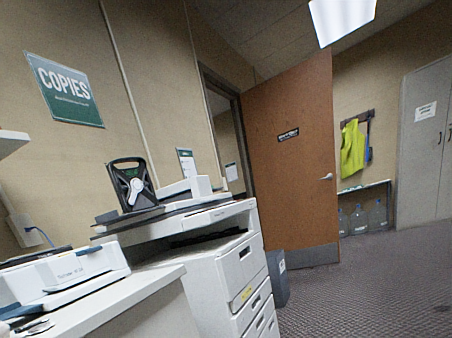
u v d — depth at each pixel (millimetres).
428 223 3900
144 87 1646
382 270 2786
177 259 1129
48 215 1114
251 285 1310
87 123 1285
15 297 714
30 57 1077
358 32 3388
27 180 1049
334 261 3411
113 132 1425
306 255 3502
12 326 667
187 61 2077
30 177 1059
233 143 4794
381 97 3802
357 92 3871
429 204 3790
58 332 504
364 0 2797
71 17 1244
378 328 1835
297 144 2972
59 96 1171
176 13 1967
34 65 1088
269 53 3195
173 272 814
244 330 1211
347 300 2359
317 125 2833
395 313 1954
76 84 1244
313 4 2589
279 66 3594
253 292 1374
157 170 1730
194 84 2158
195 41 2189
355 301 2300
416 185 3747
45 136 1116
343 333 1892
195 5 2161
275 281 2469
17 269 718
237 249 1163
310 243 3414
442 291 2066
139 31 1626
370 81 3773
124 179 1021
